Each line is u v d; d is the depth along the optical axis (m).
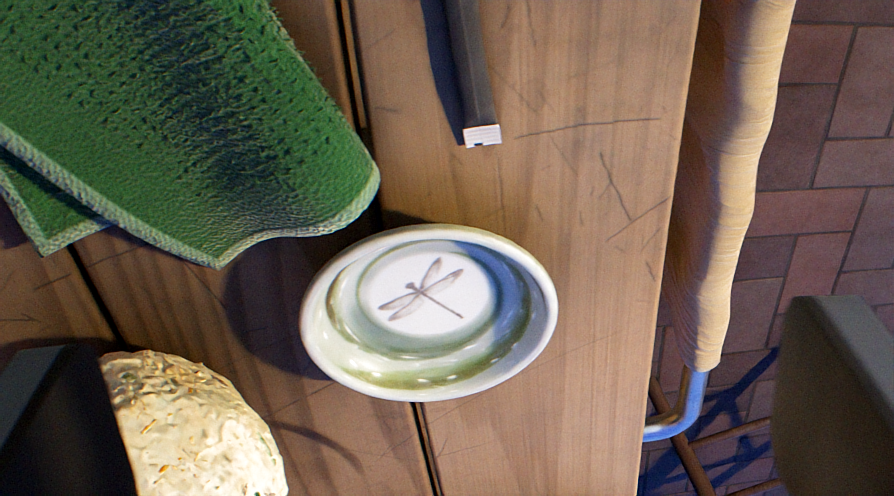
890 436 0.077
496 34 0.261
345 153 0.257
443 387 0.367
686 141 0.450
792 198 1.490
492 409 0.423
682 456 1.745
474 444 0.443
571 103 0.293
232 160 0.248
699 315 0.490
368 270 0.315
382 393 0.354
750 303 1.695
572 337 0.397
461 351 0.366
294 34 0.236
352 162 0.261
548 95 0.287
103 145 0.230
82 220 0.251
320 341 0.322
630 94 0.297
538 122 0.295
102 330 0.302
